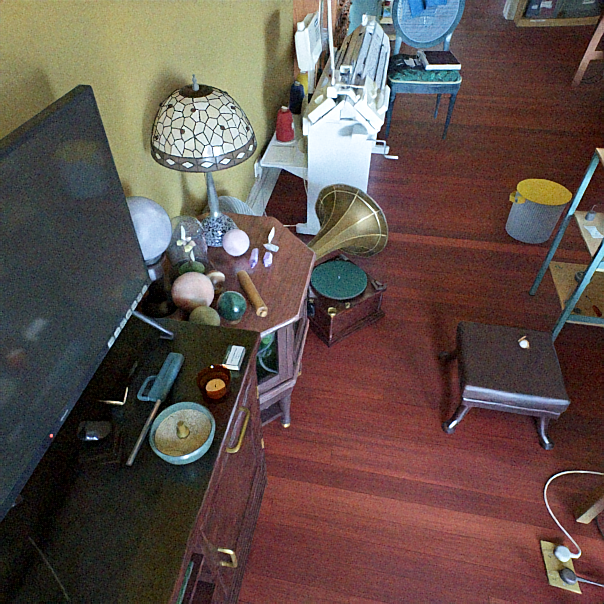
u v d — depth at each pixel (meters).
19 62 0.864
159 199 1.479
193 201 1.755
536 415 1.615
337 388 1.887
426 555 1.446
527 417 1.787
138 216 1.081
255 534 1.495
